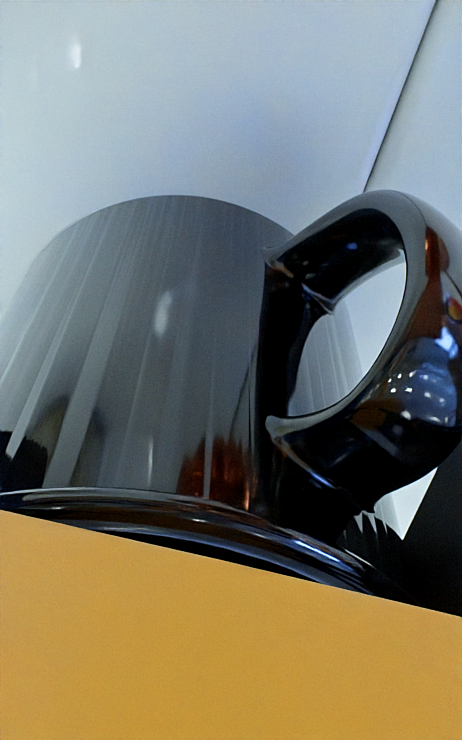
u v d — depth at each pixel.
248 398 0.095
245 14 0.133
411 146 0.146
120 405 0.089
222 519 0.071
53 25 0.136
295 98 0.142
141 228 0.135
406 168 0.149
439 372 0.082
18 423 0.089
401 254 0.117
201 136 0.147
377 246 0.119
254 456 0.085
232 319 0.110
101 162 0.151
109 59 0.139
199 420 0.088
